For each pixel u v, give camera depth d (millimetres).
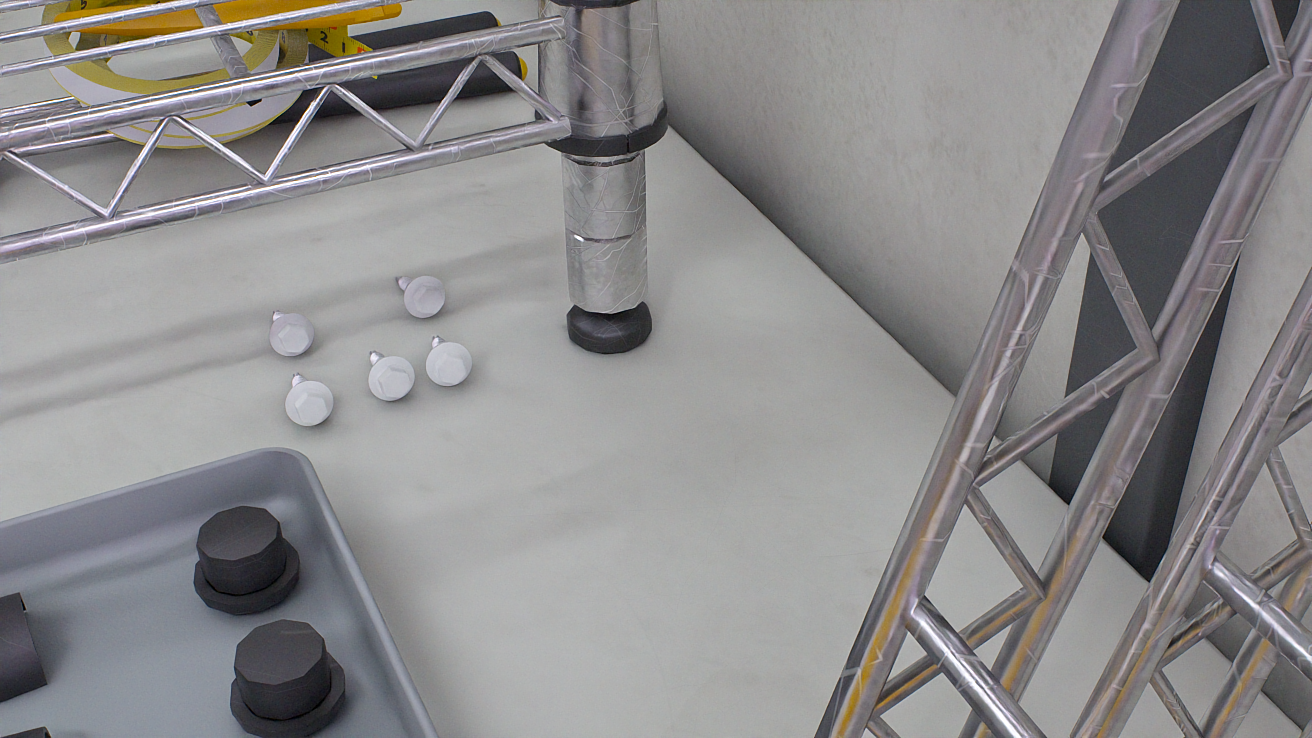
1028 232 174
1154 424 198
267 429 435
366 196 549
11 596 356
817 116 504
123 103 350
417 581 382
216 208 372
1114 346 372
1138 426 198
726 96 567
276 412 442
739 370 456
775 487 411
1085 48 367
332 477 417
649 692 350
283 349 461
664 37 607
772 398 444
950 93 427
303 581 378
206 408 444
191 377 457
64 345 472
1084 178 168
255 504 398
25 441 432
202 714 342
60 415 442
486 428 434
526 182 555
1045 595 211
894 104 457
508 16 687
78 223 362
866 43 463
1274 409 192
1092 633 363
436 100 610
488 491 411
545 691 351
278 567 368
